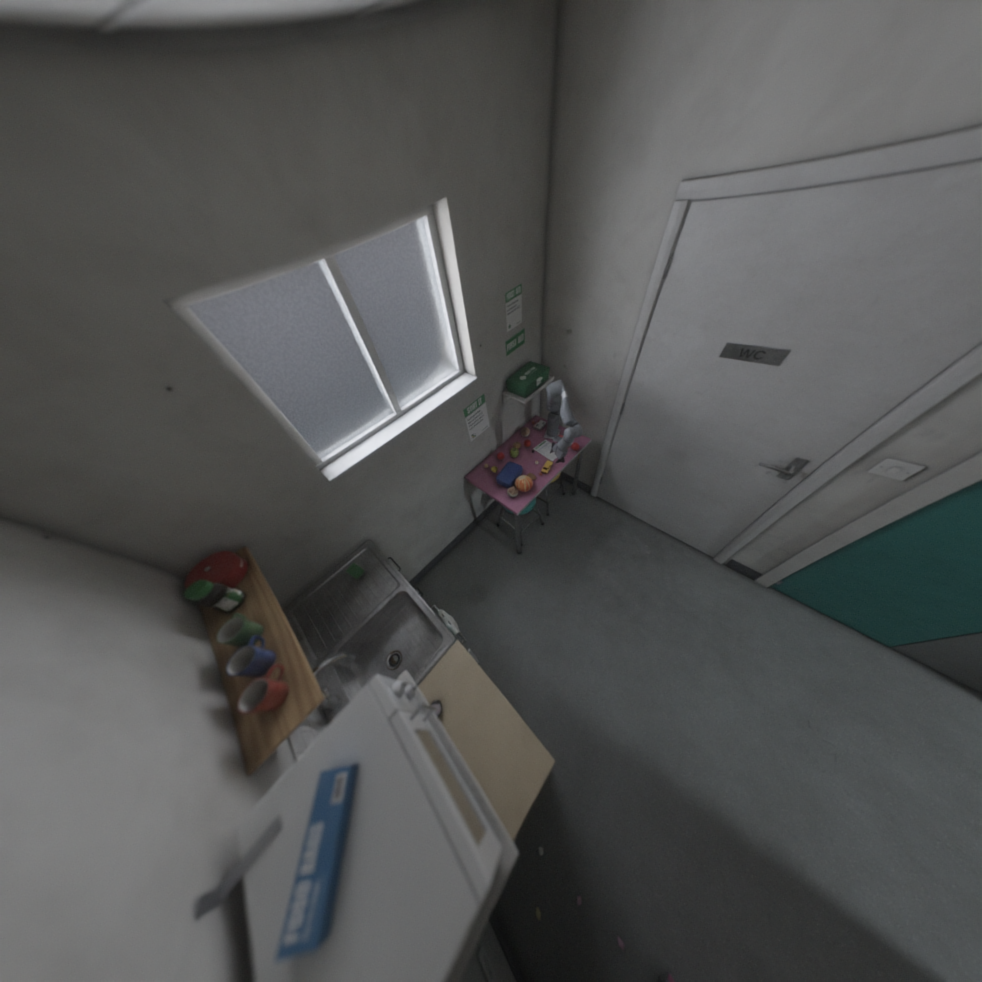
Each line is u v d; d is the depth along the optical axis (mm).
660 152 1351
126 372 966
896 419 1364
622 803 1757
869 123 1074
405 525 2176
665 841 1677
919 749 1794
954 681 1931
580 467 2694
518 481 2147
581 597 2391
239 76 890
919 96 1022
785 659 2030
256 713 957
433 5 1091
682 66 1225
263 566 1556
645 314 1680
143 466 1085
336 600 1746
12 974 512
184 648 1062
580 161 1537
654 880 1623
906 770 1757
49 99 765
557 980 1530
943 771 1752
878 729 1838
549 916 1608
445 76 1178
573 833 1723
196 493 1214
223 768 883
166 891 659
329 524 1700
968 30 961
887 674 1960
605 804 1762
